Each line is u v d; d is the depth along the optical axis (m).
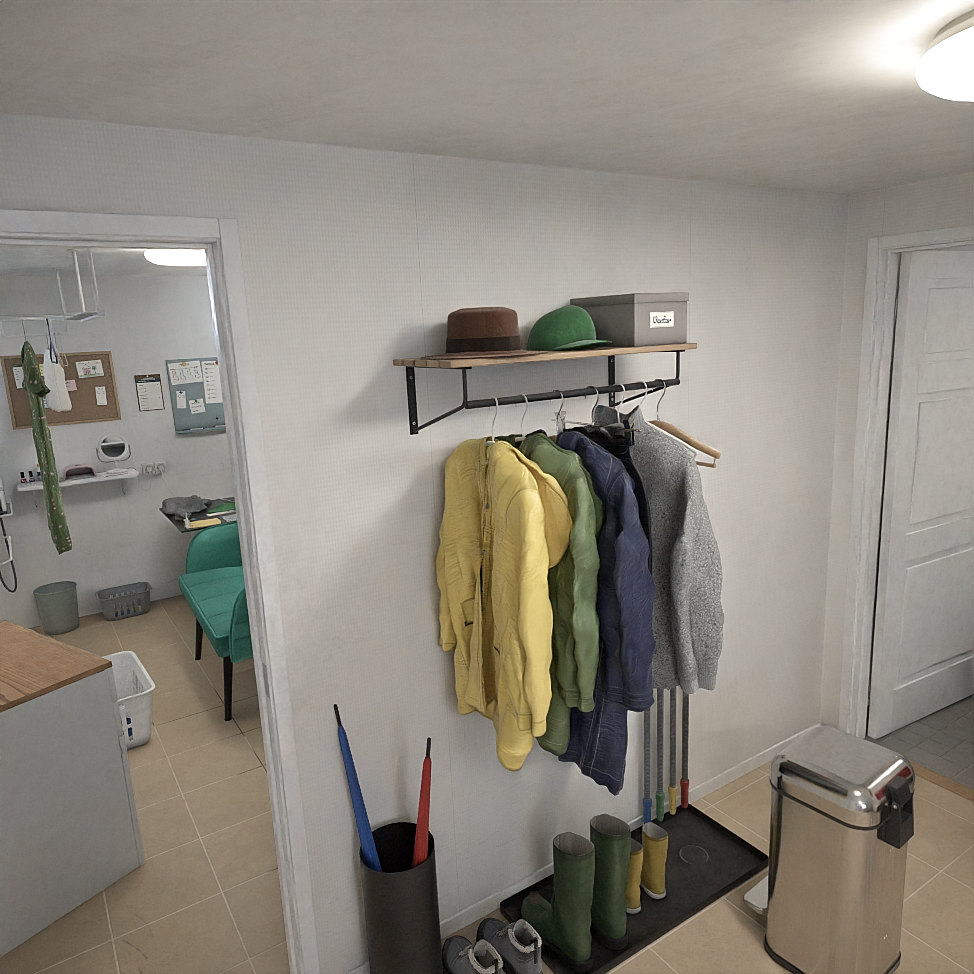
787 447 2.861
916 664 3.280
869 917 1.948
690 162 2.114
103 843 2.537
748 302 2.611
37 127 1.428
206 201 1.608
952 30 1.146
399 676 2.061
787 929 2.100
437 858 2.233
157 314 5.071
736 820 2.754
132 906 2.475
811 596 3.106
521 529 1.548
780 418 2.810
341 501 1.886
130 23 1.029
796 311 2.763
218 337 1.705
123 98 1.342
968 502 3.269
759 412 2.737
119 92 1.309
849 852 1.911
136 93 1.318
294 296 1.742
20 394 4.705
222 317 1.690
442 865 2.248
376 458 1.921
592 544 1.650
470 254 1.979
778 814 2.060
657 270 2.353
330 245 1.770
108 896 2.525
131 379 5.045
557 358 1.813
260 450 1.742
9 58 1.138
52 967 2.251
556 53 1.211
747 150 1.995
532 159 1.979
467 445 1.879
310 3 0.989
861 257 2.821
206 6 0.986
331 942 2.074
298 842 1.956
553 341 1.946
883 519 3.036
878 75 1.411
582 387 2.260
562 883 2.100
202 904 2.467
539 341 1.966
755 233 2.575
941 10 1.117
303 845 1.965
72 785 2.431
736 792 2.916
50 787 2.374
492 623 1.878
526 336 2.118
